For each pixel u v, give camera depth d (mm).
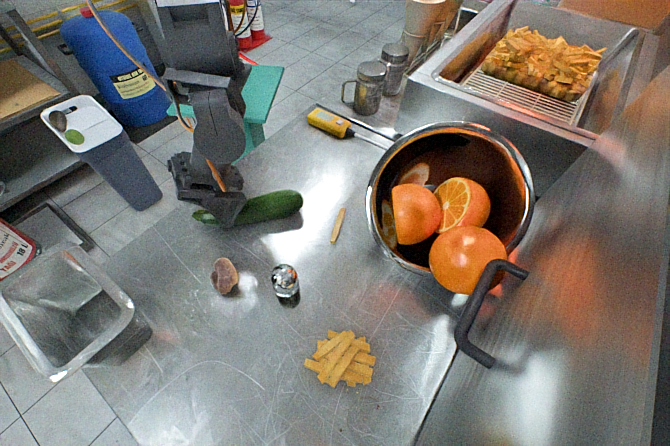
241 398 366
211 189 407
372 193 437
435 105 544
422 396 370
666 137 210
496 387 218
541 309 223
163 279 455
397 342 406
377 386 375
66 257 381
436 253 384
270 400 366
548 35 755
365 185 569
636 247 169
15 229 1309
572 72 615
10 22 1589
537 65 647
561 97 634
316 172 587
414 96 558
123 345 358
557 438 134
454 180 442
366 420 355
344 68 2486
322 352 369
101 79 1717
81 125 1292
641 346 127
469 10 884
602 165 279
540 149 483
